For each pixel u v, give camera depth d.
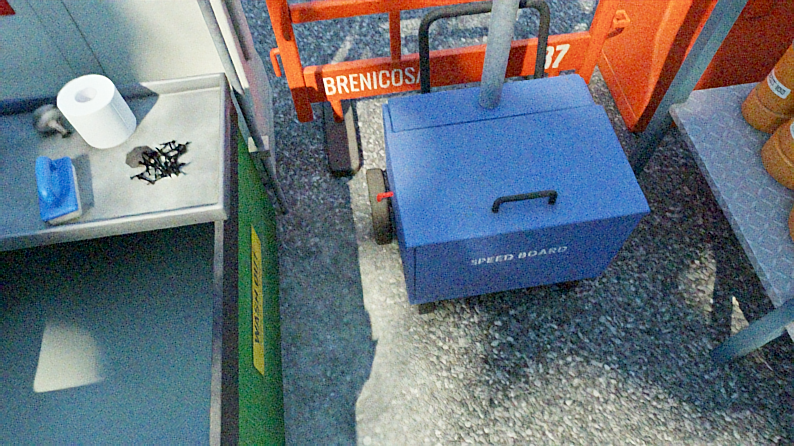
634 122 1.733
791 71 1.229
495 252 1.166
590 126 1.213
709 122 1.380
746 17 1.527
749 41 1.584
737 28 1.560
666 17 1.493
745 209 1.247
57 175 1.047
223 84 1.157
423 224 1.096
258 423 1.087
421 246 1.077
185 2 1.252
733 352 1.305
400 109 1.258
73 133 1.147
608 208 1.103
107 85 1.077
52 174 1.048
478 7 1.170
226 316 0.960
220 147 1.070
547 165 1.162
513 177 1.148
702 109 1.403
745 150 1.332
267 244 1.452
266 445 1.126
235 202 1.149
